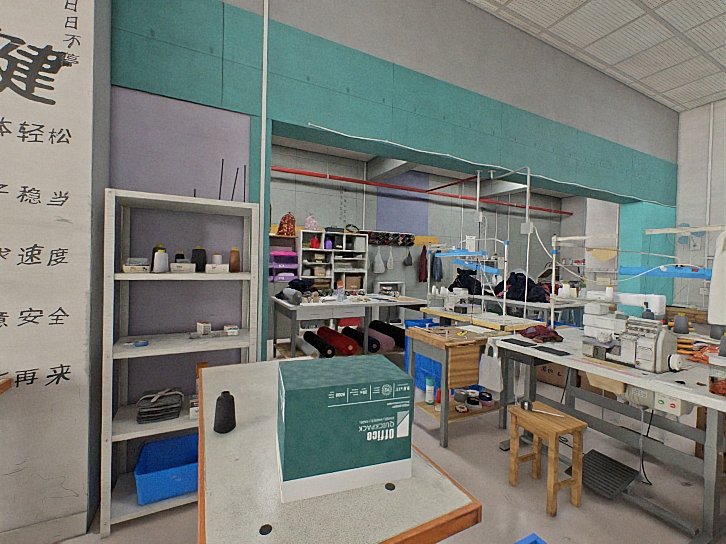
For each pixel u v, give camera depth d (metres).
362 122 2.394
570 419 1.752
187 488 1.626
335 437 0.717
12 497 1.368
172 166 1.862
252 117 2.042
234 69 1.988
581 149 3.650
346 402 0.724
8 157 1.338
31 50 1.363
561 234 9.264
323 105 2.254
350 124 2.350
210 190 1.954
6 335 1.348
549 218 9.059
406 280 6.906
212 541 0.587
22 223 1.362
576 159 3.614
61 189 1.416
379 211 6.556
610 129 3.925
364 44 2.395
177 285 1.887
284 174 5.676
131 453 1.804
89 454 1.485
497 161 3.046
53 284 1.412
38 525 1.399
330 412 0.713
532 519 1.624
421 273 6.926
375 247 6.542
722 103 4.349
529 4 2.865
